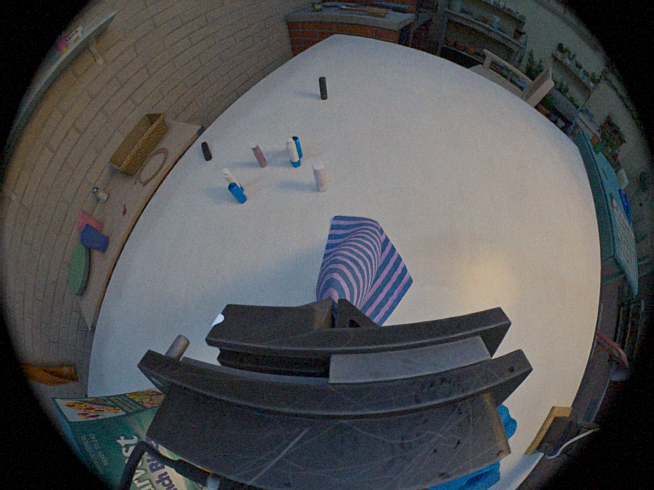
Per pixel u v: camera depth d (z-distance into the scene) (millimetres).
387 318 310
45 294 290
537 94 516
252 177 423
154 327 322
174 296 344
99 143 465
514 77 1607
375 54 611
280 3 792
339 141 440
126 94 472
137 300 344
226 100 1019
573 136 1568
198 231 390
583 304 243
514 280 305
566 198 352
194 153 475
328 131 454
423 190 384
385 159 415
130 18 219
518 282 302
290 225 378
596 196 522
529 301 285
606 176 466
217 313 330
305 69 582
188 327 322
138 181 545
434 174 396
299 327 54
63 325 389
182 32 500
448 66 582
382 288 327
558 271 292
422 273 331
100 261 449
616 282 730
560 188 365
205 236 384
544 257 309
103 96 369
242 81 1032
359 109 478
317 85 534
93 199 536
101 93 352
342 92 511
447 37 1721
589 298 242
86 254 428
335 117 471
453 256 335
